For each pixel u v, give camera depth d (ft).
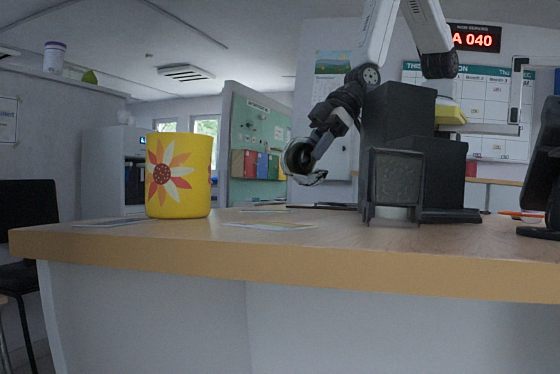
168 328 1.555
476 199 7.255
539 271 0.807
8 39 6.811
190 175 1.224
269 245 0.783
